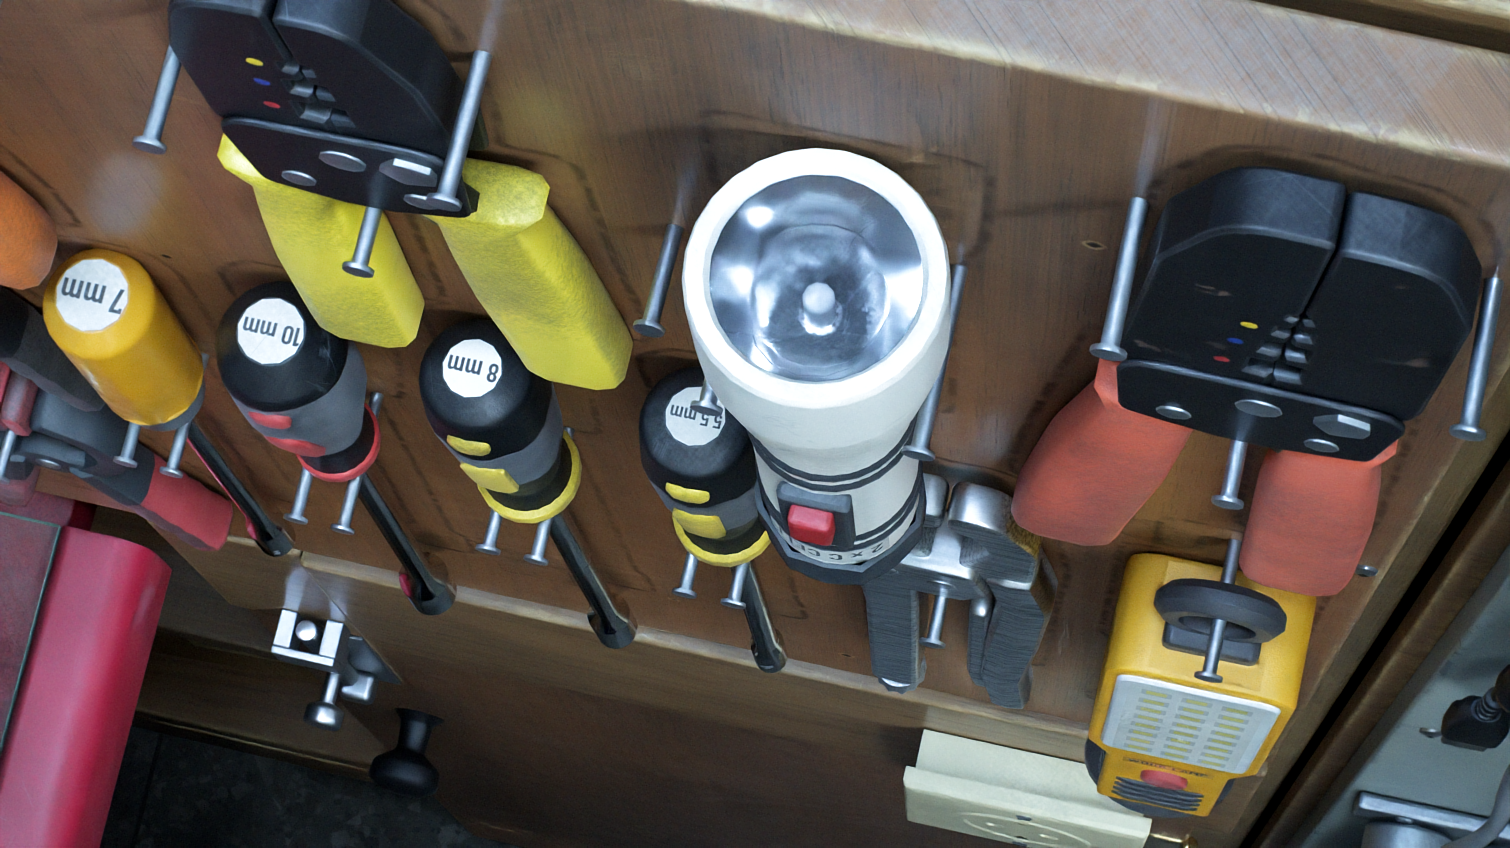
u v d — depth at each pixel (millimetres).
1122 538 825
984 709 1091
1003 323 671
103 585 1145
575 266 675
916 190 604
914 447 631
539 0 554
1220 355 608
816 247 602
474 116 583
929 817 1187
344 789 1933
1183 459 740
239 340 758
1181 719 860
